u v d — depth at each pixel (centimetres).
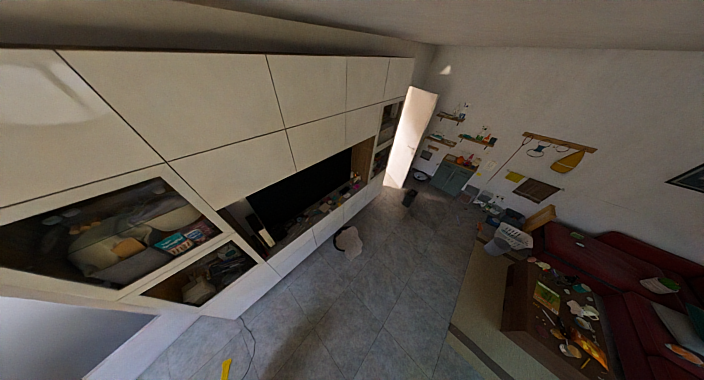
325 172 195.6
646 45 124.6
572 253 211.7
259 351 159.7
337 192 236.0
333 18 89.1
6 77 38.6
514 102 236.1
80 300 95.7
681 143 167.6
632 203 207.3
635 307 171.1
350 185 249.5
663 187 186.8
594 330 150.5
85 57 44.3
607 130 194.0
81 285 67.2
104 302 105.2
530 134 239.6
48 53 40.7
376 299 197.6
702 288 179.9
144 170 63.7
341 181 236.4
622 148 192.9
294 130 105.0
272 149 100.3
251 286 159.6
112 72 48.3
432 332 176.5
